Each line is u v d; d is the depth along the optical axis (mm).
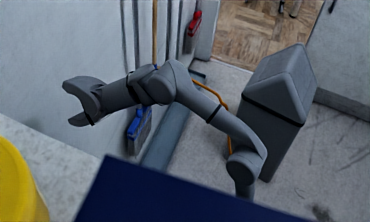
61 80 905
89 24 962
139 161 2058
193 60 2804
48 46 799
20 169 199
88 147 1223
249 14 3392
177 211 130
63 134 1007
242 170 575
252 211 133
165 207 130
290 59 1569
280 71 1534
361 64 2207
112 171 139
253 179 575
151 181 137
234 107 2478
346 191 2074
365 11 1940
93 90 702
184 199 133
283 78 1481
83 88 694
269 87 1554
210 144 2221
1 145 209
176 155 2133
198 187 138
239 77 2715
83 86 701
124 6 1160
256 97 1641
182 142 2208
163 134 2230
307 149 2277
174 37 1981
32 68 763
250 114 1741
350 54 2193
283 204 1975
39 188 238
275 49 3027
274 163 1884
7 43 651
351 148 2321
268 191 2025
